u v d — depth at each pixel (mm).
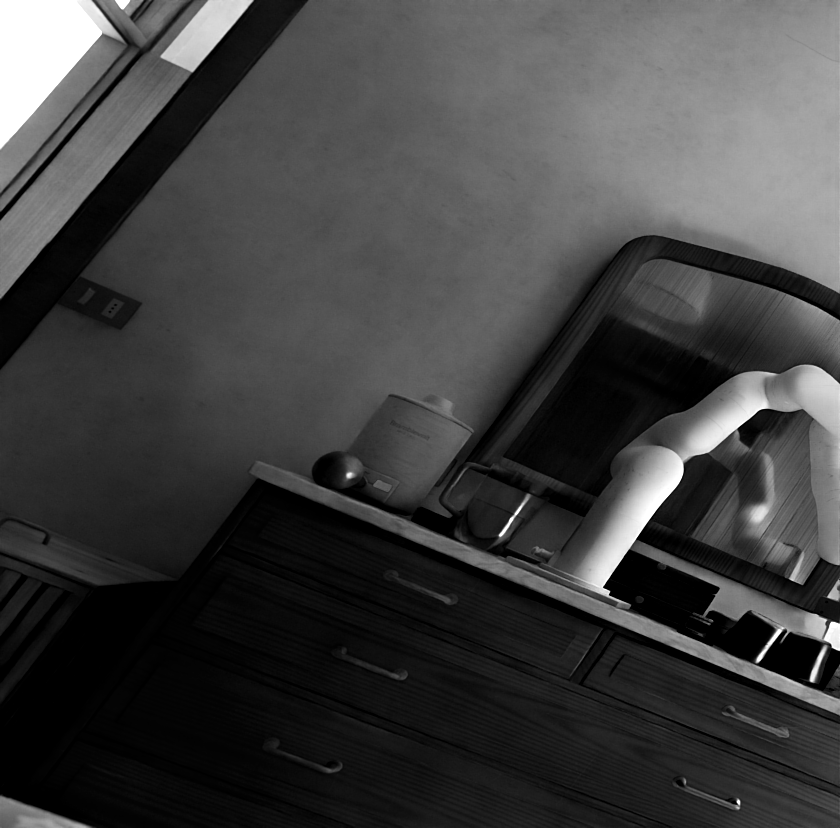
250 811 1408
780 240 2121
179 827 1385
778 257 2118
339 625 1440
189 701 1396
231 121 1920
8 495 1812
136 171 1870
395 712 1452
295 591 1435
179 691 1395
